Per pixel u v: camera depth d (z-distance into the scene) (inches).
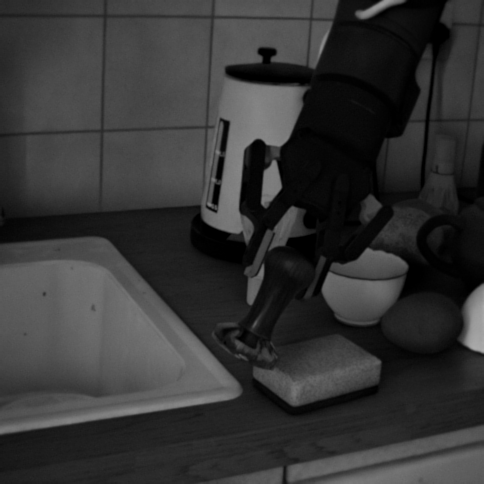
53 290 43.43
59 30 46.83
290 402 31.15
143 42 48.86
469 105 58.81
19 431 29.10
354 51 30.94
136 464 28.69
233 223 44.53
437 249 44.21
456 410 33.65
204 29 50.01
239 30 50.86
